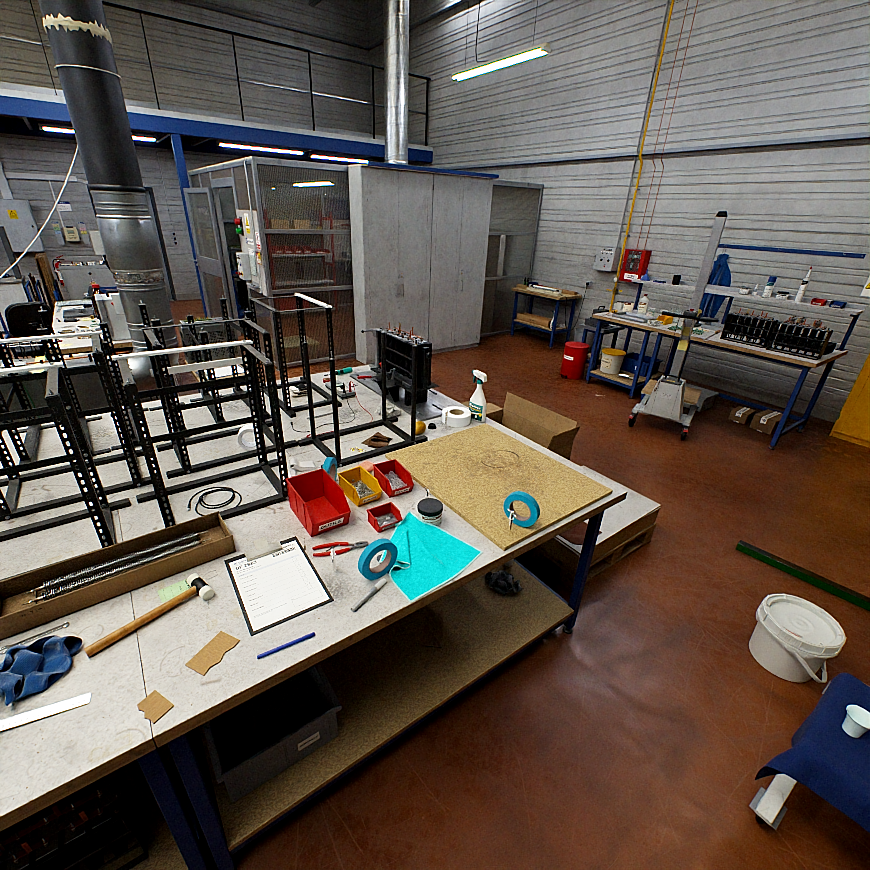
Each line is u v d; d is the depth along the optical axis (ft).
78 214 26.348
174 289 30.608
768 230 15.811
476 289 21.340
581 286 22.397
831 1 13.273
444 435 7.353
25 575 4.039
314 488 5.535
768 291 14.386
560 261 23.047
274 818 4.521
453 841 4.821
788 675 6.614
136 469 5.618
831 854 4.834
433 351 21.390
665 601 7.973
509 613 6.911
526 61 21.899
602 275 21.332
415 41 27.788
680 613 7.741
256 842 4.755
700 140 16.810
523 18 21.482
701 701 6.330
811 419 15.767
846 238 14.216
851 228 14.070
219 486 5.795
